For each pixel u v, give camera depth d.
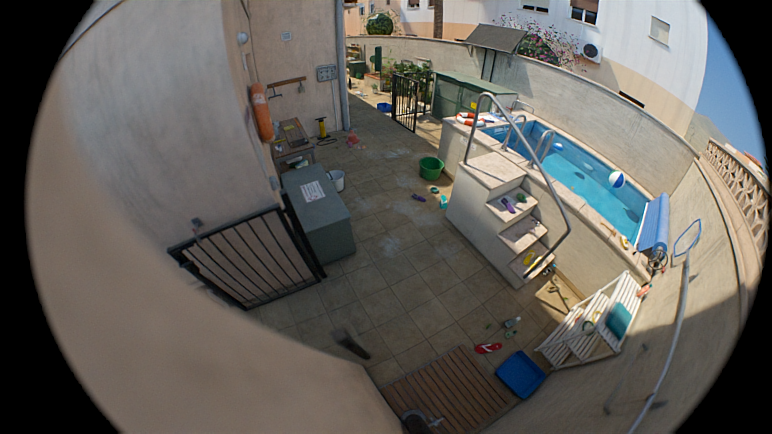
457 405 1.232
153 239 0.928
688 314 0.338
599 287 1.647
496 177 2.067
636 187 2.157
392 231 2.652
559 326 1.609
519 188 2.304
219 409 0.088
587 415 0.446
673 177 1.583
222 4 0.488
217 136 0.890
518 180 2.211
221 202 1.131
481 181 2.040
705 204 0.633
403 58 6.326
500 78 3.907
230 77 0.743
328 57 3.393
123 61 0.294
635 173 2.236
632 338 0.743
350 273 2.222
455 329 1.800
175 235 1.035
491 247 2.244
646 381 0.299
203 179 0.976
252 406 0.135
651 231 1.386
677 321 0.403
